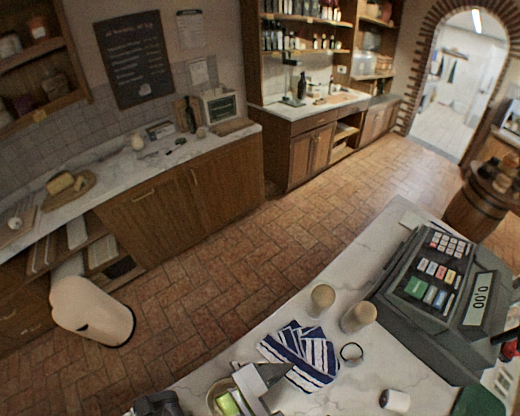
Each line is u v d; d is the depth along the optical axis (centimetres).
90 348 110.2
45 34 58.7
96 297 96.8
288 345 46.0
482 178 121.1
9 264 75.2
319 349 44.3
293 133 169.9
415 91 272.1
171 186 126.2
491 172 121.1
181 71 137.2
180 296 147.0
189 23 117.3
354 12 170.4
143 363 109.1
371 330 48.6
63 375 91.0
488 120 198.8
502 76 155.5
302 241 181.9
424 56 230.1
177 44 123.1
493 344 25.8
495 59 272.3
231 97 147.1
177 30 116.5
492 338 26.5
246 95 185.7
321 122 186.1
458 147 317.8
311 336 47.4
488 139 185.0
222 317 136.1
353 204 212.4
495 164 124.6
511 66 140.0
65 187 98.9
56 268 113.8
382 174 249.8
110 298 113.7
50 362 94.9
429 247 51.1
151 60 117.4
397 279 46.5
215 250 177.6
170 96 143.5
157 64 121.8
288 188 211.5
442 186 231.4
